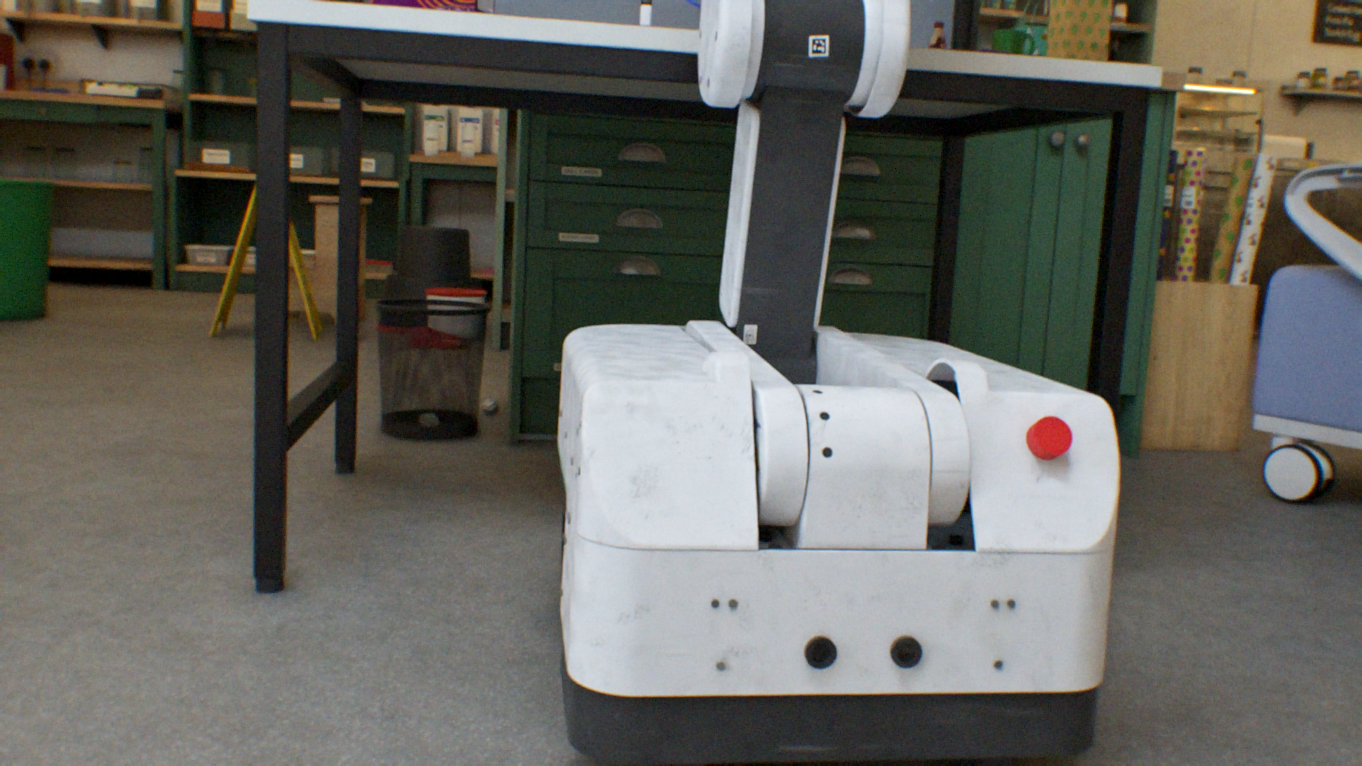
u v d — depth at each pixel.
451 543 1.838
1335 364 2.357
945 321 2.380
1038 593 1.085
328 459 2.360
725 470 1.058
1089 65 1.624
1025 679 1.093
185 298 5.399
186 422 2.643
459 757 1.140
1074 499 1.103
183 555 1.707
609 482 1.037
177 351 3.725
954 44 2.339
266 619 1.474
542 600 1.599
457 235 4.675
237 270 4.226
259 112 1.487
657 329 1.530
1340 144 7.212
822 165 1.383
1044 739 1.107
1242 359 2.965
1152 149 2.746
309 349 3.936
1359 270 2.277
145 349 3.730
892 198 2.661
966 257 2.708
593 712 1.053
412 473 2.281
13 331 3.979
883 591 1.061
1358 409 2.324
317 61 1.704
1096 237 2.761
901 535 1.070
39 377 3.118
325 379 1.985
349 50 1.493
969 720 1.093
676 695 1.043
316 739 1.161
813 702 1.067
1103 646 1.122
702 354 1.294
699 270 2.612
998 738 1.100
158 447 2.383
